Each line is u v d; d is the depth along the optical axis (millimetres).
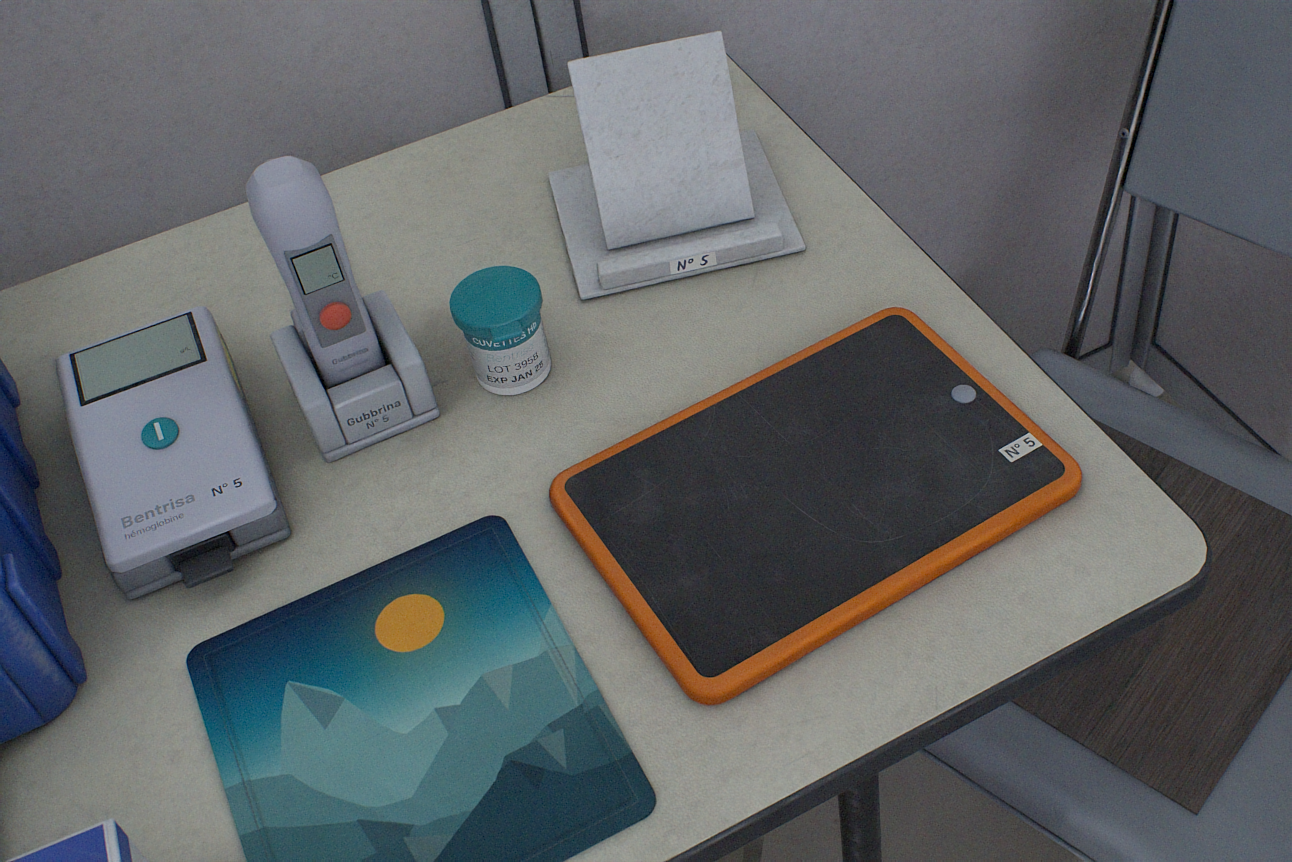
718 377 855
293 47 1017
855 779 682
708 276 918
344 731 701
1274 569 1071
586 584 756
